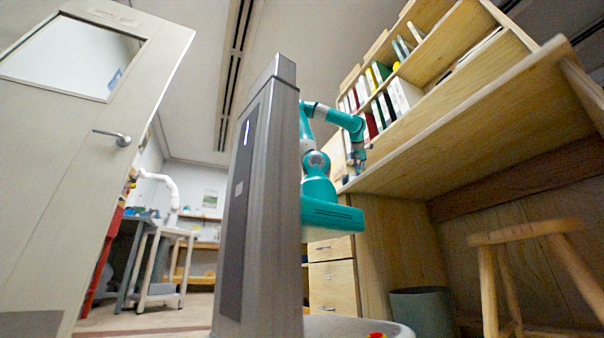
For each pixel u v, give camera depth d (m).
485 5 0.776
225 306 0.399
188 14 1.868
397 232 0.973
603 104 0.278
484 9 0.894
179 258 3.567
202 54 2.286
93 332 1.050
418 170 0.778
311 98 3.086
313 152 0.720
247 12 1.878
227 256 0.460
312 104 0.842
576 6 1.815
